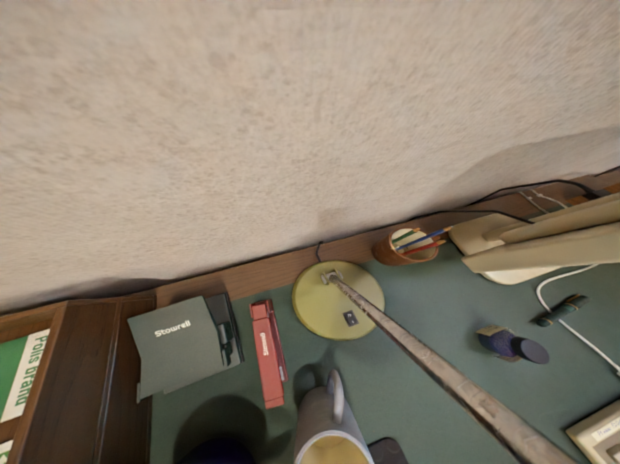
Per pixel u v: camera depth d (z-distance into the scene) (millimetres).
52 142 80
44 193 103
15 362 211
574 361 270
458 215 428
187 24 59
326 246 379
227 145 107
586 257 163
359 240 388
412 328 294
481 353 275
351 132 125
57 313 193
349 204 255
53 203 111
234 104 86
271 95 87
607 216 174
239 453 193
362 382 255
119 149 91
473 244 367
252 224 226
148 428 226
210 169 121
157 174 112
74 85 65
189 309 246
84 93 68
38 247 148
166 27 58
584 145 302
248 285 333
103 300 235
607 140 312
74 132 79
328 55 78
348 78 90
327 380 256
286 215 229
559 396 248
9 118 69
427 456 217
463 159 219
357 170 175
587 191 296
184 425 231
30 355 215
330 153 140
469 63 101
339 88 93
